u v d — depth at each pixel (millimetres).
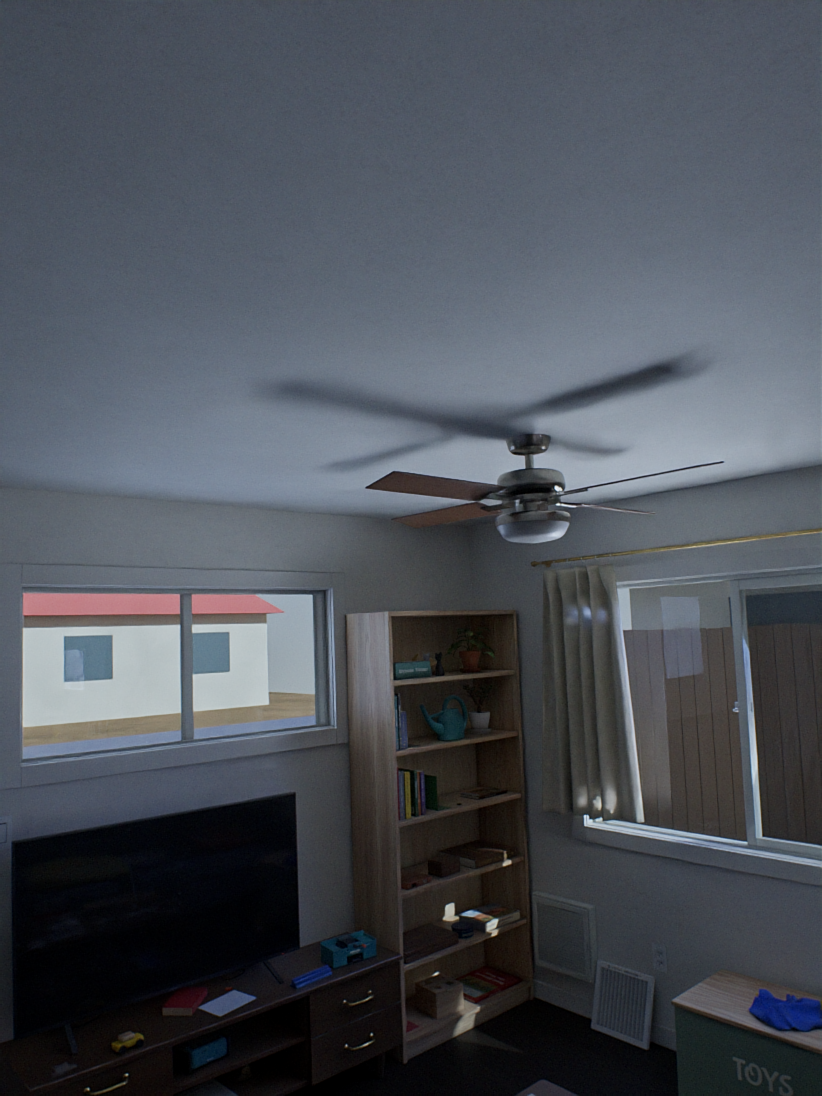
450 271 1309
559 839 3933
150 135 919
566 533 3983
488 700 4260
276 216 1114
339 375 1813
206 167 988
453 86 857
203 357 1661
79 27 746
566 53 811
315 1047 3044
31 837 2838
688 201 1111
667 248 1251
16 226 1104
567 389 1984
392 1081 3262
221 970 3056
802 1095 2621
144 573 3208
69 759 2955
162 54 789
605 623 3710
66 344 1554
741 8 752
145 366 1700
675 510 3537
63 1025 2660
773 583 3248
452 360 1742
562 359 1760
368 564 3992
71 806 2941
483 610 4010
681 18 765
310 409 2075
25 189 1015
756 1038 2751
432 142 957
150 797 3143
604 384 1953
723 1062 2835
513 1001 3890
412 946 3572
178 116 887
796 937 3057
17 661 2857
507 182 1050
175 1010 2856
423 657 3928
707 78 854
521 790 4063
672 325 1579
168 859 2967
